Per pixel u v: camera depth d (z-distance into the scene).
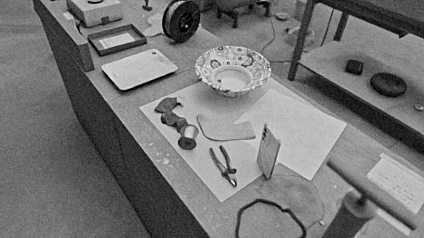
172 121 1.029
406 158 2.122
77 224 1.680
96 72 1.240
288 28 3.456
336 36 2.893
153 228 1.421
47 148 2.082
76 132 2.204
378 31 3.596
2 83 2.607
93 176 1.922
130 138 1.067
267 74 1.089
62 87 2.593
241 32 3.461
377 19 1.940
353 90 2.326
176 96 1.138
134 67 1.224
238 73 1.197
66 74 1.771
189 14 1.411
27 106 2.397
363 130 2.319
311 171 0.896
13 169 1.942
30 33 3.281
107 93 1.140
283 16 3.805
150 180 1.072
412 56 3.183
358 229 0.514
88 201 1.789
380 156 0.949
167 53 1.370
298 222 0.618
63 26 1.257
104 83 1.186
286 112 1.089
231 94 1.116
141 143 0.958
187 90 1.167
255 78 1.125
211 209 0.794
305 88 2.698
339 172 0.494
